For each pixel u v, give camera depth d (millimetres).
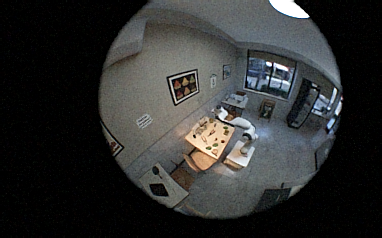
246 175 931
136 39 141
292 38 621
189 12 428
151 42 348
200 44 930
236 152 1052
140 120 448
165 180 352
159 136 687
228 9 438
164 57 562
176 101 874
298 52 1091
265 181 660
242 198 397
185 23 491
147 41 303
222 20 759
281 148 1327
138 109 427
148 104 537
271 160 1117
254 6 279
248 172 991
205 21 760
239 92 2836
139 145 383
